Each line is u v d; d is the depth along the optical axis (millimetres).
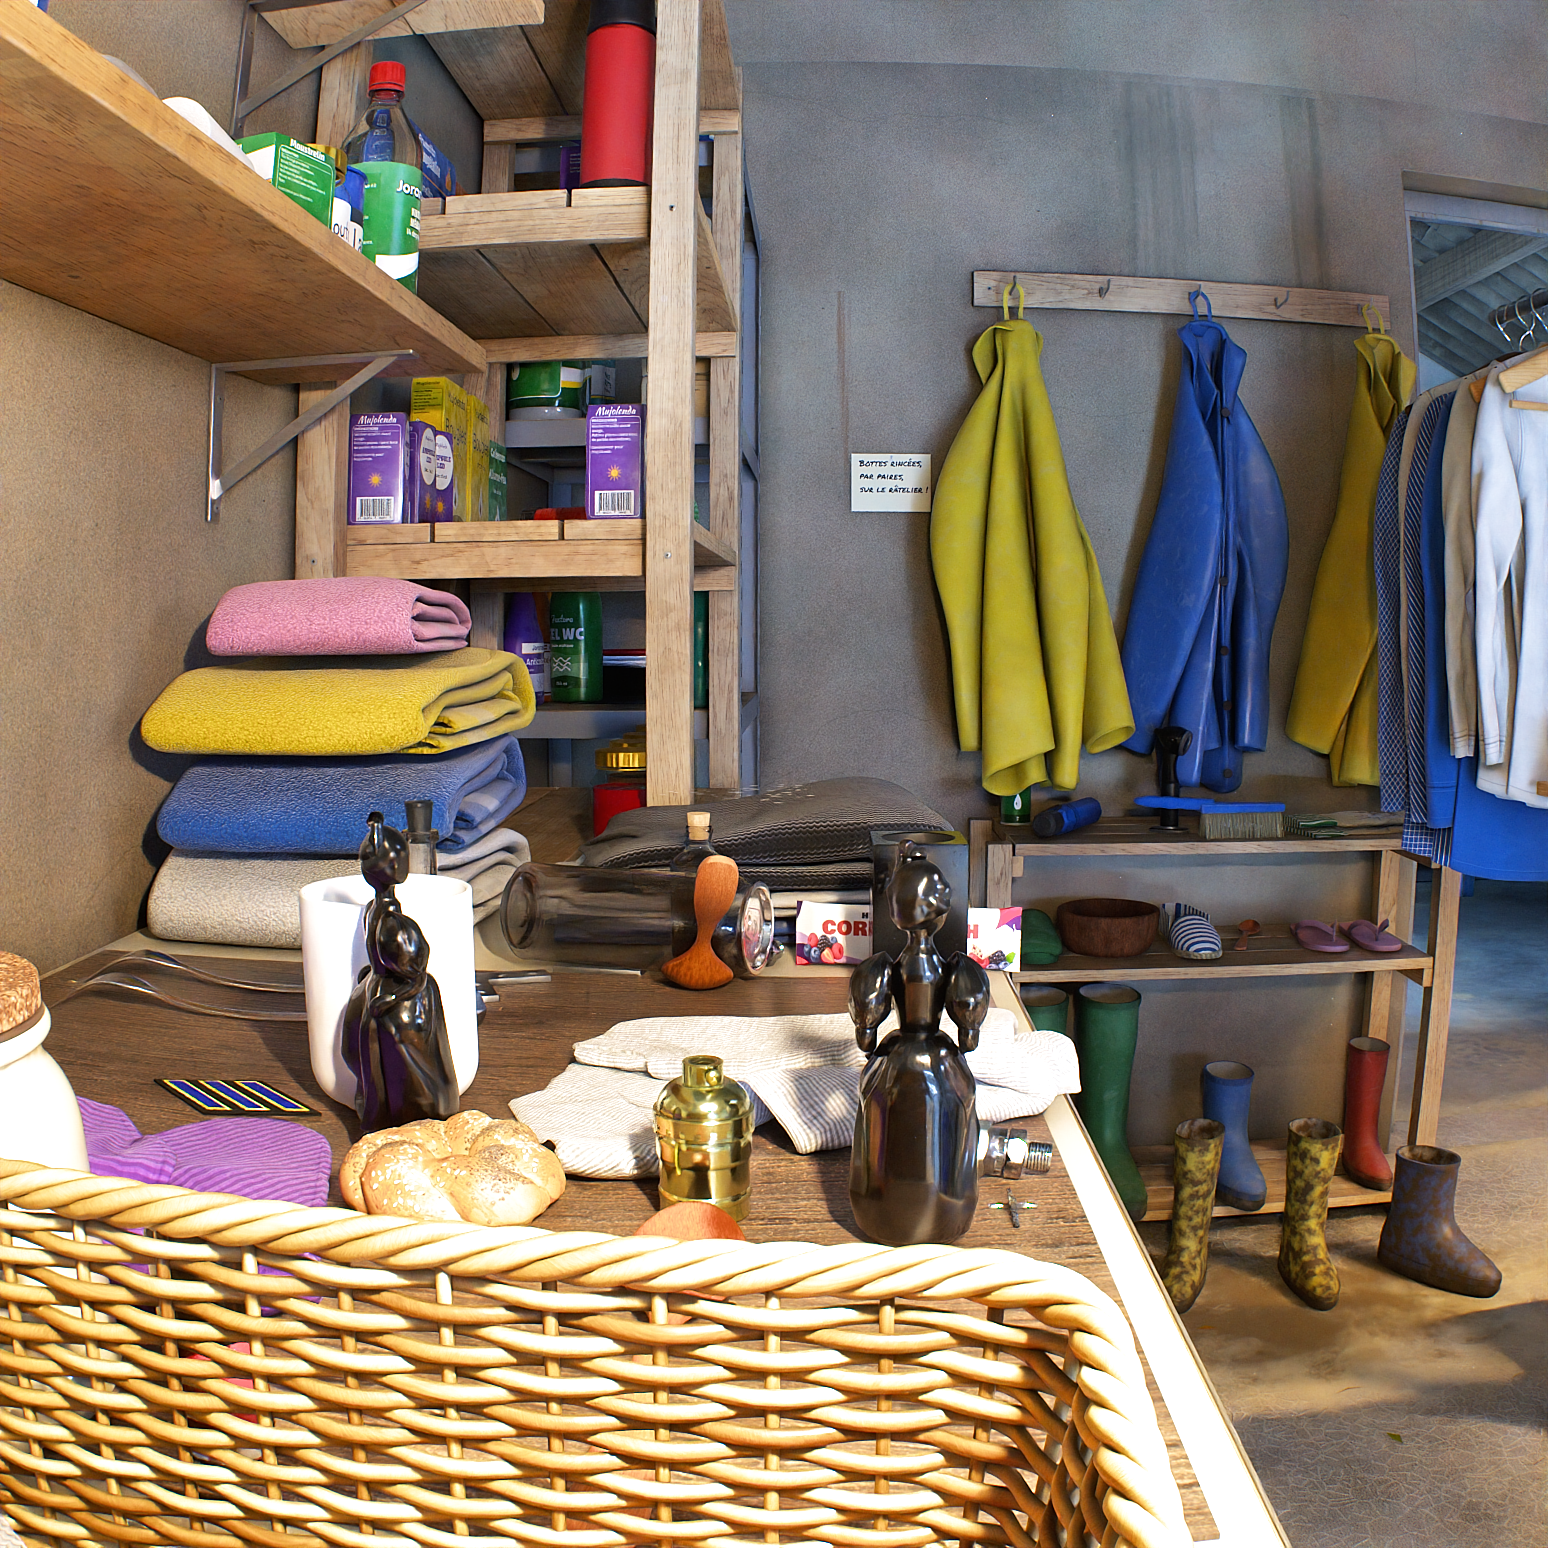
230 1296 275
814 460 2730
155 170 622
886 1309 264
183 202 681
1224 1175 2481
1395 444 2042
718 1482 266
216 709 965
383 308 981
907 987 510
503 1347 270
